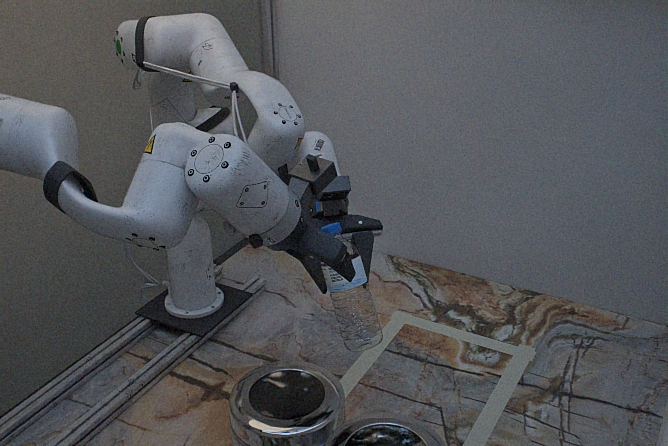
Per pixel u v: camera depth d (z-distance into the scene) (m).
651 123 1.460
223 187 0.764
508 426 1.340
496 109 1.601
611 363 1.497
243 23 2.226
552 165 1.591
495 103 1.596
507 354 1.525
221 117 1.455
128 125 1.921
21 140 0.821
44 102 1.684
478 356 1.520
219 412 1.379
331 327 1.614
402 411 1.378
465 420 1.355
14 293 1.733
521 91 1.559
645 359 1.507
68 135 0.848
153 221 0.787
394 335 1.586
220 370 1.487
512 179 1.647
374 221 1.128
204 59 1.218
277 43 1.795
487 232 1.730
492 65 1.566
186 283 1.562
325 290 1.058
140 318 1.596
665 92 1.425
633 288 1.614
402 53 1.653
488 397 1.410
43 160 0.814
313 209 1.121
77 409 1.390
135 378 1.422
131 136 1.939
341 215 1.127
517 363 1.499
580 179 1.574
